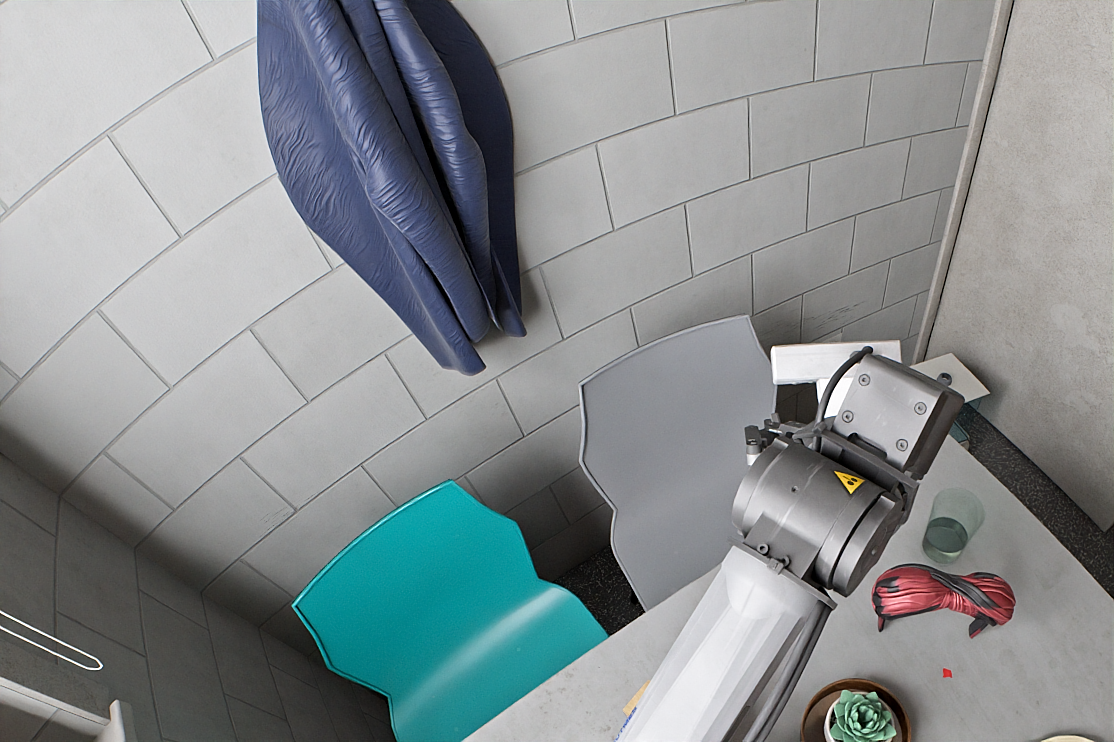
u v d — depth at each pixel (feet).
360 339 2.617
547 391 3.789
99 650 1.872
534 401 3.787
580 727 2.612
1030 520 2.937
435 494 2.863
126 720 1.792
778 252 3.927
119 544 2.297
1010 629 2.740
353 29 1.211
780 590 0.937
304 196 1.821
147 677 2.155
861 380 0.986
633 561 3.903
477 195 2.085
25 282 1.143
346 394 2.813
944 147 3.755
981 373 5.790
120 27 0.764
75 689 1.601
